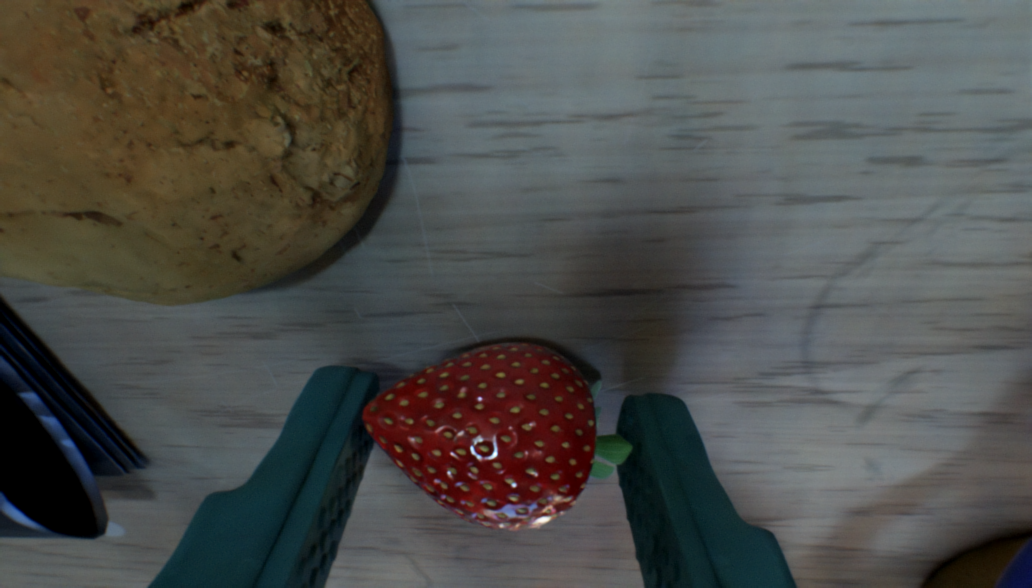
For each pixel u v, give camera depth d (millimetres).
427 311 107
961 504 145
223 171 64
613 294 103
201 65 58
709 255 97
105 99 56
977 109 79
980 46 74
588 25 73
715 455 135
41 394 120
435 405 89
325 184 72
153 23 56
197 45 57
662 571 83
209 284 79
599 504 151
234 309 109
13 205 60
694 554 76
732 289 101
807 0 71
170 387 125
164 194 63
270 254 78
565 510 95
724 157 85
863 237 93
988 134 81
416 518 159
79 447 132
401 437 89
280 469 79
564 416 91
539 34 74
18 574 193
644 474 96
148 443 140
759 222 92
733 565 74
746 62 76
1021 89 77
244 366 120
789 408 123
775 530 157
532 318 108
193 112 60
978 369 113
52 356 120
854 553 164
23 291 108
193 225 68
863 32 73
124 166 60
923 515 149
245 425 133
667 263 98
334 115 68
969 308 102
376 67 72
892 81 77
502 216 93
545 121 82
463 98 80
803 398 120
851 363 113
